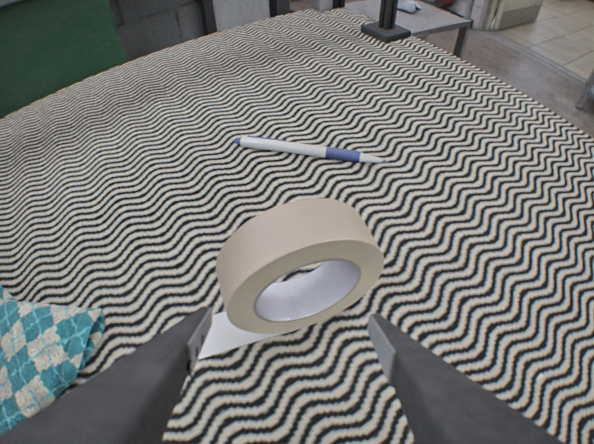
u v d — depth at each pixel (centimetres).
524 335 21.2
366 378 20.3
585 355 19.8
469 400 8.3
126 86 44.1
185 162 33.2
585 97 170.0
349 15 58.5
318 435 18.3
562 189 29.9
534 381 19.2
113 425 6.7
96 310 21.8
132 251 26.7
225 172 32.1
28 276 25.3
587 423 17.0
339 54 47.4
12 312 20.9
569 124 37.2
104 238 27.6
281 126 36.3
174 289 24.5
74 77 62.8
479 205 28.8
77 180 32.3
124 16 104.9
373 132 35.4
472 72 44.6
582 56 234.0
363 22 56.1
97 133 37.3
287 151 33.0
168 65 47.3
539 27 272.0
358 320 22.7
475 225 27.4
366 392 19.8
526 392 18.8
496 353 20.7
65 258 26.4
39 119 40.7
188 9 116.4
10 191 32.0
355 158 31.7
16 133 39.1
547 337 21.0
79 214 29.4
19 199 31.1
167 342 11.2
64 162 34.3
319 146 32.4
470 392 8.7
